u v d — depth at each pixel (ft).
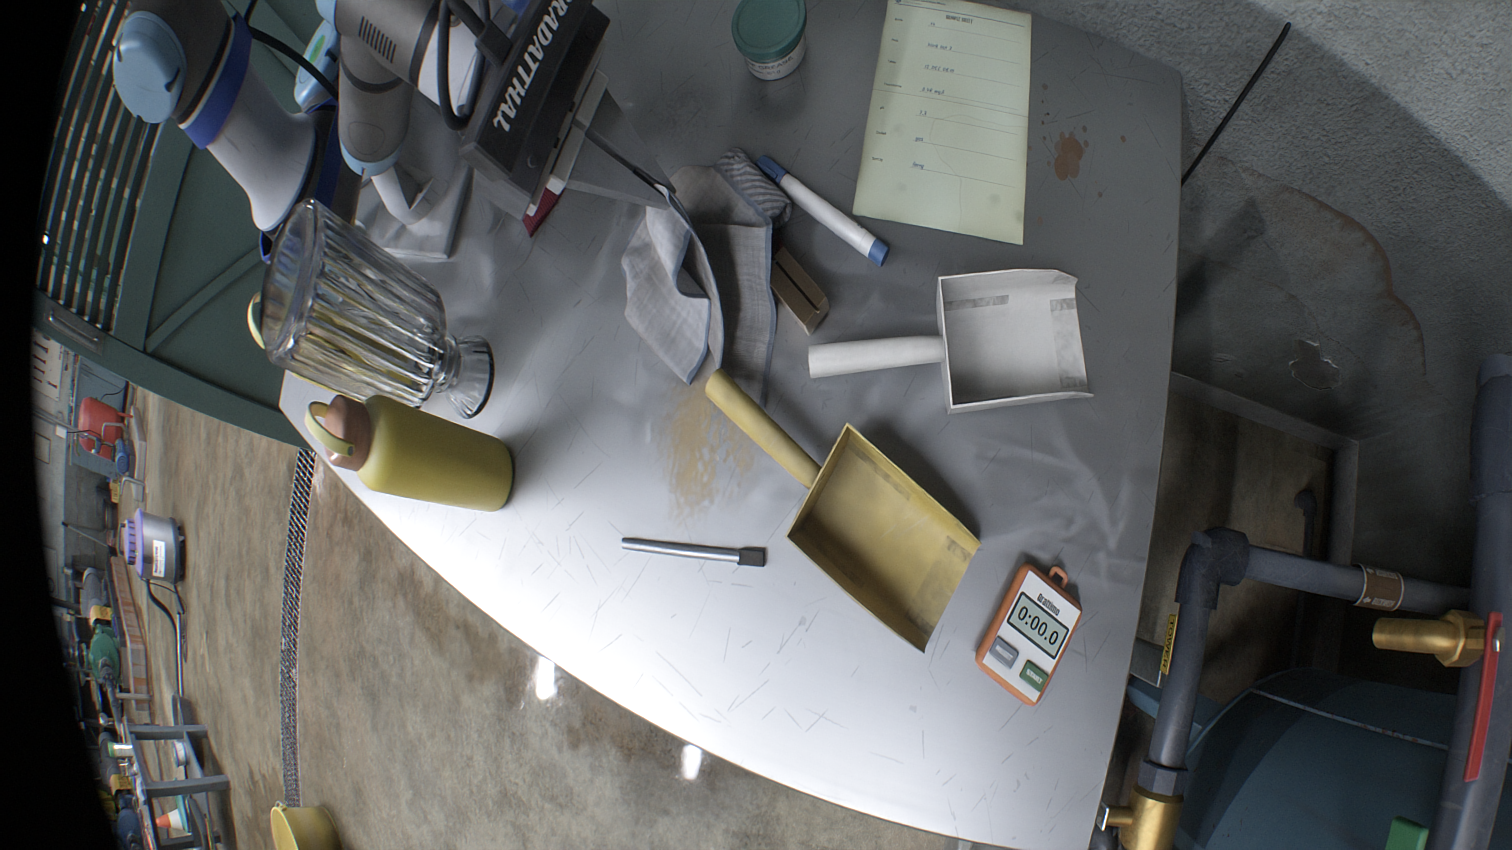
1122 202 1.539
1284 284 2.509
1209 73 1.652
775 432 1.261
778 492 1.357
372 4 0.561
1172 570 4.028
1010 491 1.368
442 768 3.412
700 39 1.640
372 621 3.643
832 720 1.244
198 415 3.849
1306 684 2.247
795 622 1.292
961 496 1.364
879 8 1.667
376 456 0.806
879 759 1.226
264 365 2.570
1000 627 1.246
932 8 1.667
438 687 3.591
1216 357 3.513
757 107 1.582
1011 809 1.200
